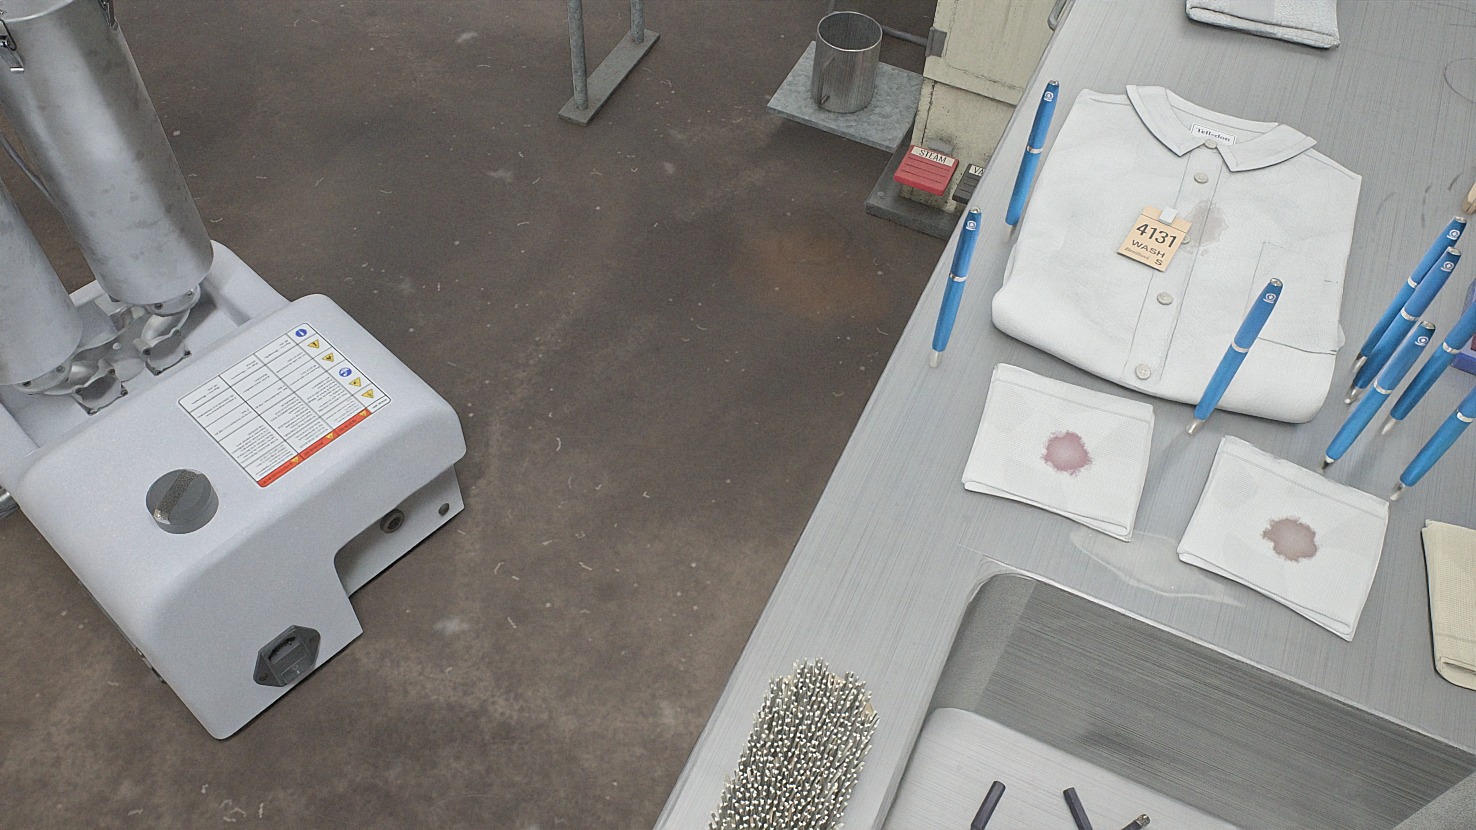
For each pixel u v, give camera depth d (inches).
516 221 84.00
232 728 59.99
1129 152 36.02
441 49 94.92
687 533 69.59
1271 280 26.41
